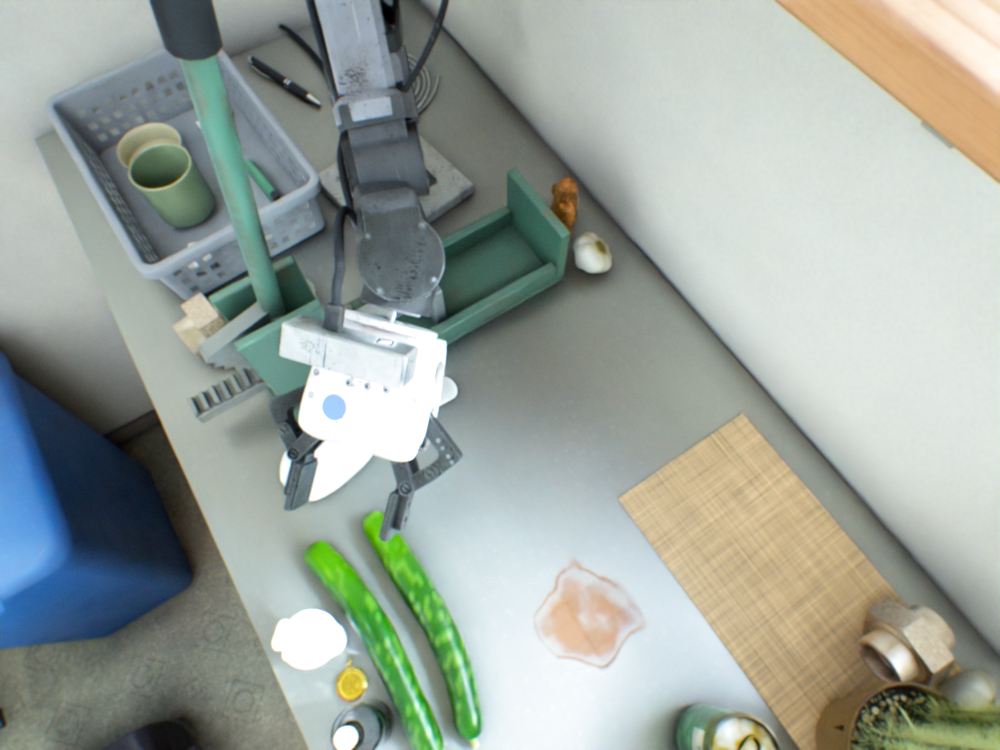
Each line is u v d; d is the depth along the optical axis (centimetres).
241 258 70.9
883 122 40.9
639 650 57.0
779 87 46.5
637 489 62.9
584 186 79.7
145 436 148.3
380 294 41.6
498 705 55.1
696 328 70.6
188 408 66.4
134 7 78.2
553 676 56.1
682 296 73.0
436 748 51.9
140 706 125.2
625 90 62.5
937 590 59.2
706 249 64.4
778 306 59.3
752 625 57.8
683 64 53.8
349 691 55.1
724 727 45.7
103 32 78.5
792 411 65.9
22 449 91.2
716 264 64.3
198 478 63.3
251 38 89.7
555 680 55.9
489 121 83.3
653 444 65.0
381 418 47.9
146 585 117.8
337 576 56.9
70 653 129.1
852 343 53.4
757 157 51.9
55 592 96.8
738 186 55.6
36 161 86.2
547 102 76.9
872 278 48.1
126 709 124.9
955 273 42.0
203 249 65.0
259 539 60.8
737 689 55.7
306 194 68.0
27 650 129.2
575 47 66.1
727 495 62.7
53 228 95.4
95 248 74.7
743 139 52.3
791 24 43.0
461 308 70.6
